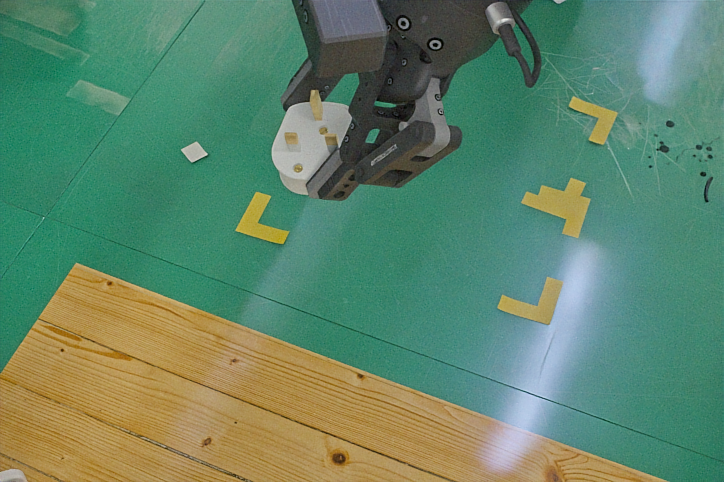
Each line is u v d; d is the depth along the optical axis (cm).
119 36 100.8
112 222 88.8
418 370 81.3
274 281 85.7
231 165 92.1
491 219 89.1
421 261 86.8
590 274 86.1
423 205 89.8
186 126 94.5
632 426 78.7
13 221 89.0
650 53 99.6
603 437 78.2
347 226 88.6
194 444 77.7
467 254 87.1
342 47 51.4
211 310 84.2
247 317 83.9
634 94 96.7
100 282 85.4
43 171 91.9
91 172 91.7
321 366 81.3
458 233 88.3
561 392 80.3
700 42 100.4
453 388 80.5
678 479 76.4
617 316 83.9
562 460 77.1
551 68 98.4
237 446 77.7
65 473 76.4
